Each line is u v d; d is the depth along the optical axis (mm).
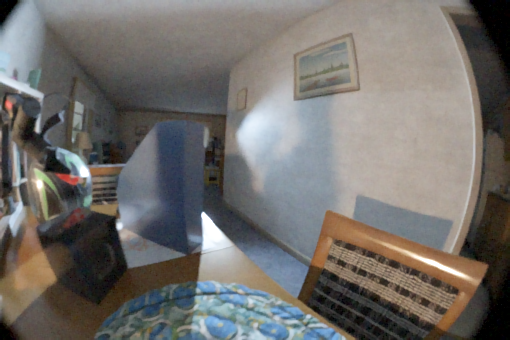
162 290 240
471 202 282
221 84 3383
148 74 2569
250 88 2069
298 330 176
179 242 371
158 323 168
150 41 1529
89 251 175
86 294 149
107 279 203
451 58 255
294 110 1448
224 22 1334
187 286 264
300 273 1229
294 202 1498
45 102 921
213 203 2919
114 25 997
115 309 166
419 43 412
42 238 130
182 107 5643
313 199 1309
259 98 1909
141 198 388
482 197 582
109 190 918
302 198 1414
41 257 169
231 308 224
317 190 1274
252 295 260
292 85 1436
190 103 5091
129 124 5732
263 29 1440
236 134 2439
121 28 1096
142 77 2662
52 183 271
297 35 1275
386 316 191
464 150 332
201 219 427
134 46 1551
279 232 1678
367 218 898
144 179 375
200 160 398
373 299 240
